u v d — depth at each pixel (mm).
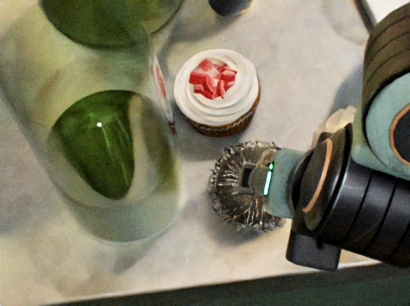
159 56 886
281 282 809
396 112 364
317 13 887
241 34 886
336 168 402
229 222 794
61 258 820
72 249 822
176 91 829
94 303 811
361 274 810
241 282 800
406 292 867
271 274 797
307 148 836
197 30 892
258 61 874
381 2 868
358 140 395
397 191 399
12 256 825
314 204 411
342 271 799
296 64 869
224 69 822
